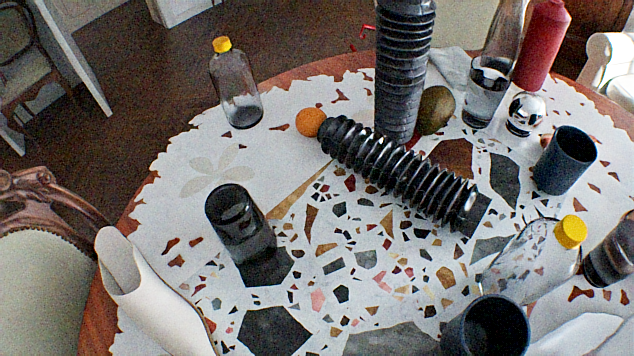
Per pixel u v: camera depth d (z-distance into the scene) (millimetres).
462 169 514
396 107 469
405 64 409
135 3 3470
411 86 432
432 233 450
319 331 381
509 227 440
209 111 668
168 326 342
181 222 501
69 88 1817
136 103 2038
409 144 558
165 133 1802
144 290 331
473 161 522
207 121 648
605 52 1136
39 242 401
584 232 237
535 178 465
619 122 548
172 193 540
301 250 455
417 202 447
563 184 420
